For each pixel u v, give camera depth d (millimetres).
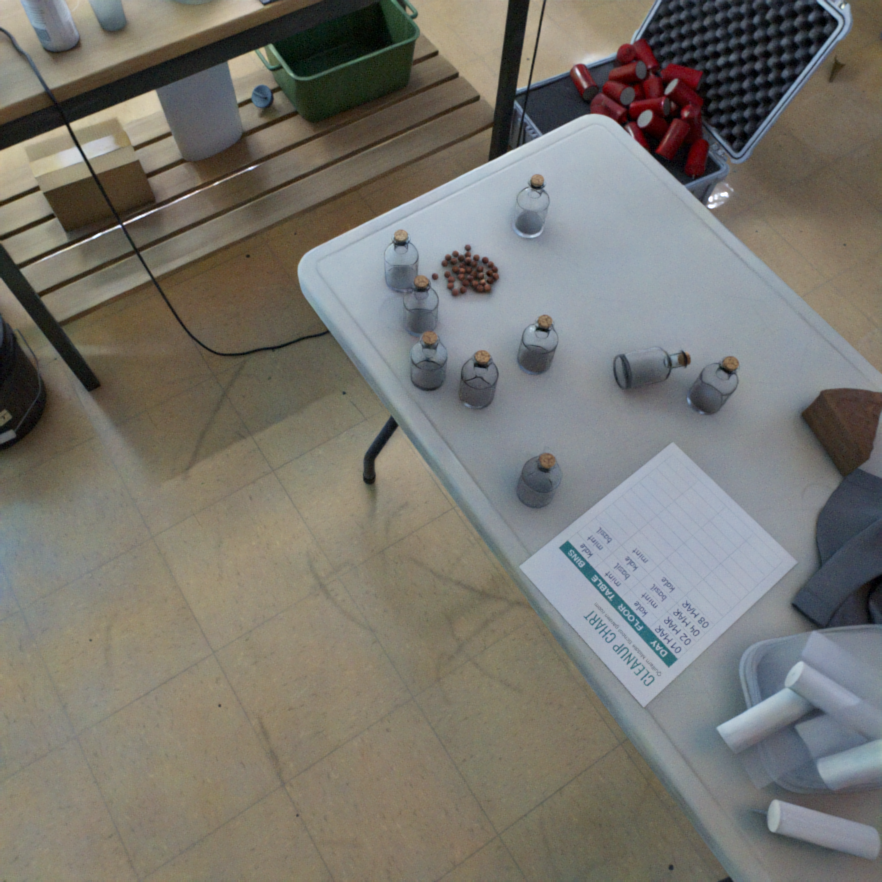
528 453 1031
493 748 1563
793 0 1845
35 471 1797
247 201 1862
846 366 1103
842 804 856
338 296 1133
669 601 948
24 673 1602
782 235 2157
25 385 1759
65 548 1719
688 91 2015
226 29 1304
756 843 838
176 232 1813
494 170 1246
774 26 1878
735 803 854
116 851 1467
